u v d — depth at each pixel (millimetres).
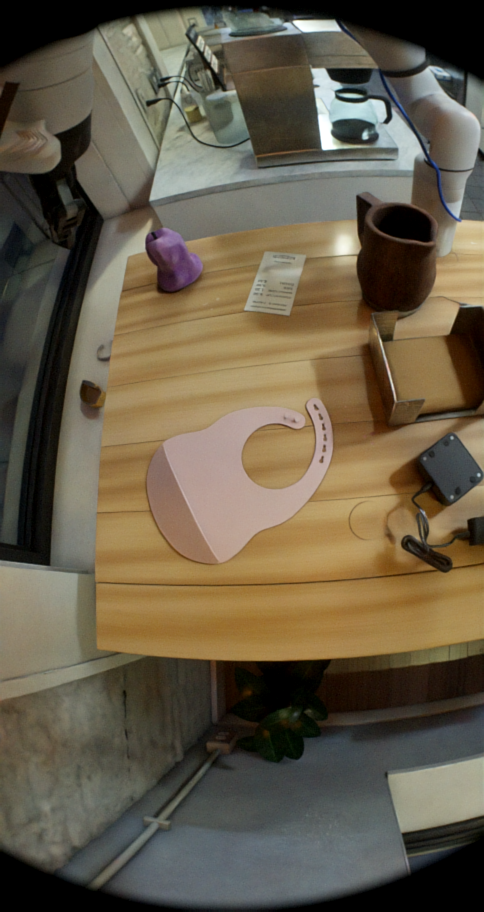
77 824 467
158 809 658
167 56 1670
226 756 1002
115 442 659
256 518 569
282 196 1063
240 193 1054
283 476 580
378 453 557
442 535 503
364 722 1186
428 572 495
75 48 130
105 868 394
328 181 990
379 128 900
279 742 744
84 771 550
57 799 452
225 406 632
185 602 559
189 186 1044
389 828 503
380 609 496
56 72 143
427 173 454
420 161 454
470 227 630
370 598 504
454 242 627
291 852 476
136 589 581
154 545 594
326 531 544
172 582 572
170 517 582
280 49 576
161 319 713
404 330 600
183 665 1123
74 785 506
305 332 638
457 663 1279
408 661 1336
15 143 174
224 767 920
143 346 703
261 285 684
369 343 589
